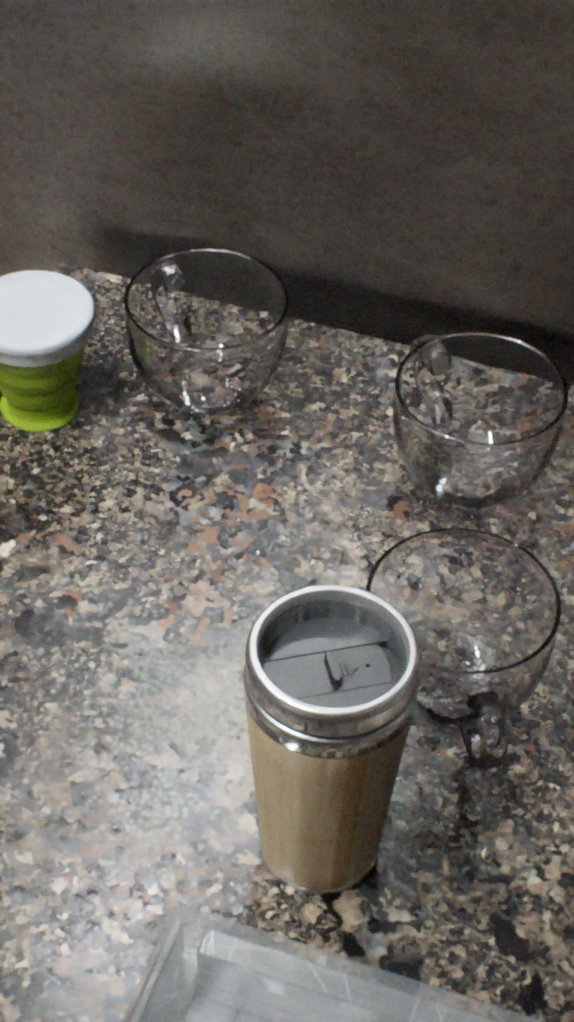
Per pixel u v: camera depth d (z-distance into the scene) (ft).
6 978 3.032
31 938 3.087
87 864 3.197
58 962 3.056
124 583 3.683
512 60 3.766
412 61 3.848
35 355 3.783
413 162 4.024
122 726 3.419
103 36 4.074
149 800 3.299
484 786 3.342
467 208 4.059
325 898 3.160
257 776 3.001
